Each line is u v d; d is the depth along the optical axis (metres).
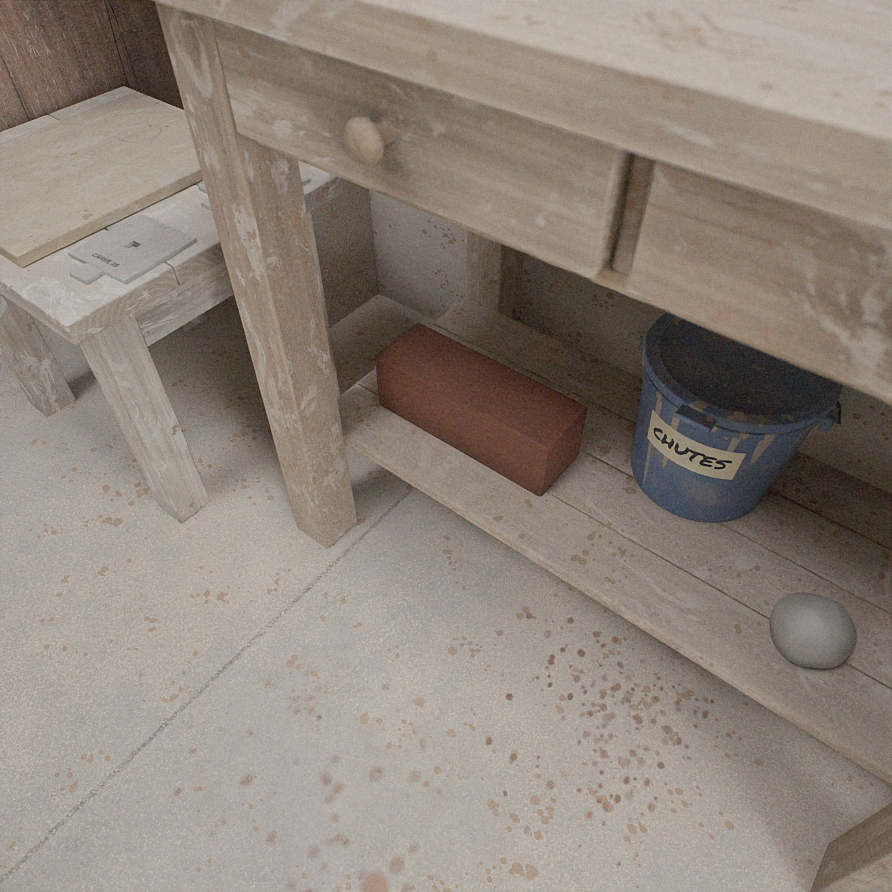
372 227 1.444
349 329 1.478
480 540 1.123
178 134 1.066
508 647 1.001
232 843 0.837
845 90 0.323
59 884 0.811
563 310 1.252
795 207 0.367
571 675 0.973
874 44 0.361
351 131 0.495
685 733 0.919
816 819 0.851
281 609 1.043
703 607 0.819
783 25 0.380
